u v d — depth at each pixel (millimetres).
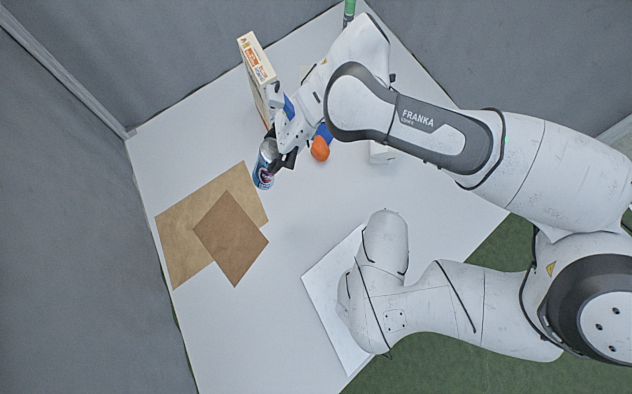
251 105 1125
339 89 355
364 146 1044
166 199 979
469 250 892
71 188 635
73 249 561
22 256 442
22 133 568
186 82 1112
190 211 959
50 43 758
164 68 1010
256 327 821
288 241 915
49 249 501
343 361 770
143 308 705
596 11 629
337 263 869
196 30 987
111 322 570
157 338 691
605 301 251
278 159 577
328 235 919
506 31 820
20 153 535
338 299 807
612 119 686
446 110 310
